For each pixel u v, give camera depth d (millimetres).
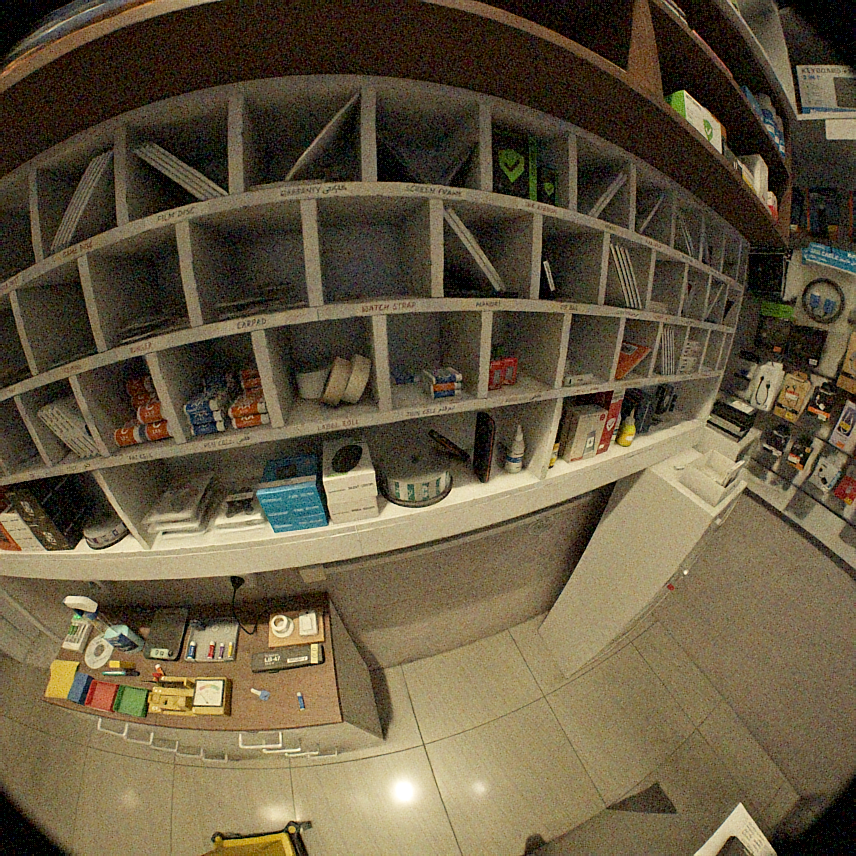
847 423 327
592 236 343
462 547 795
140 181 167
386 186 237
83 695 263
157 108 120
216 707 370
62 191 129
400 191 243
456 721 893
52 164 94
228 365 403
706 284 436
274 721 393
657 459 649
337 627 713
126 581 515
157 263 294
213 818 369
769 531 639
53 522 259
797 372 479
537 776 631
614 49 143
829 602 340
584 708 856
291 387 396
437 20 102
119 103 91
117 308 224
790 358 507
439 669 1124
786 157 219
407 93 194
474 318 353
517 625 1308
